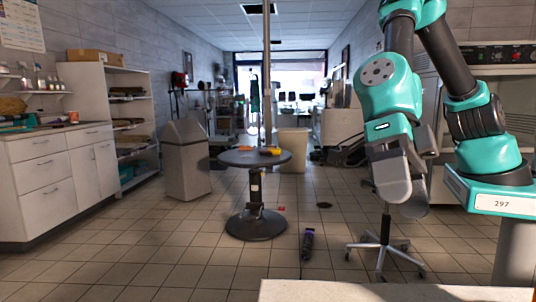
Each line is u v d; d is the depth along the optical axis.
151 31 4.348
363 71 0.403
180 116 5.477
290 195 2.847
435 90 2.290
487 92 0.736
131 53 3.806
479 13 2.664
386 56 0.392
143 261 1.749
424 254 1.781
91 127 2.385
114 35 3.442
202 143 2.772
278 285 0.405
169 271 1.646
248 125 7.816
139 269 1.669
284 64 10.141
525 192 0.699
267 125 3.581
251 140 6.275
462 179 0.811
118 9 3.522
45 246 1.941
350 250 1.729
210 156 4.704
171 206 2.609
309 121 7.455
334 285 0.404
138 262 1.739
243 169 3.859
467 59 2.148
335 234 2.049
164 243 1.958
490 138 0.769
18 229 1.803
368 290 0.392
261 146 2.356
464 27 2.699
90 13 3.032
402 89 0.365
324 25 5.693
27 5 2.304
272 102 7.632
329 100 4.192
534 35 2.672
